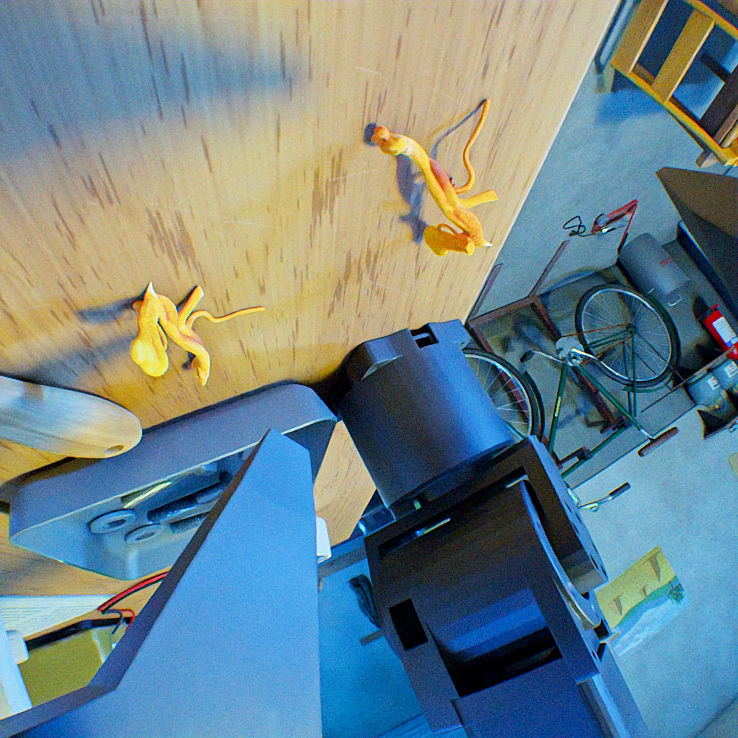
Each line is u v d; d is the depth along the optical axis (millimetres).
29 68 56
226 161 91
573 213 2288
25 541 156
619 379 2511
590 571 151
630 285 3240
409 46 85
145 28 60
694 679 2177
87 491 153
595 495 2586
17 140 64
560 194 2063
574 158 1848
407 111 101
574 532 154
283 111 87
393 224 137
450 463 183
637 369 2957
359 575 5075
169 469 162
